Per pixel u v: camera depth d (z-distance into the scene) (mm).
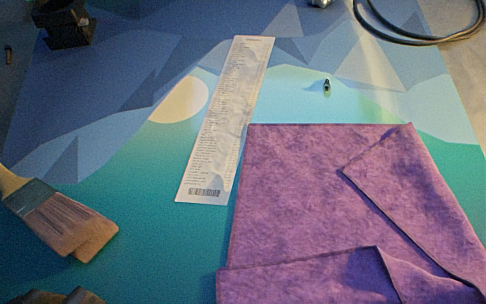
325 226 433
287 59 550
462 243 419
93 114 506
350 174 460
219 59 550
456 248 419
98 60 552
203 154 477
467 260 410
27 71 544
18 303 357
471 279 390
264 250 420
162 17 593
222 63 547
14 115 507
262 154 474
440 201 439
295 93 522
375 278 403
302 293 396
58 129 495
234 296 395
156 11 600
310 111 508
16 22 602
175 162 472
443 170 470
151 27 583
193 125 497
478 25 595
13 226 434
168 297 400
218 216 441
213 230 433
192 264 416
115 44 566
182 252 422
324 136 487
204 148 481
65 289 403
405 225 432
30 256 418
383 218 438
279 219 436
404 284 391
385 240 427
